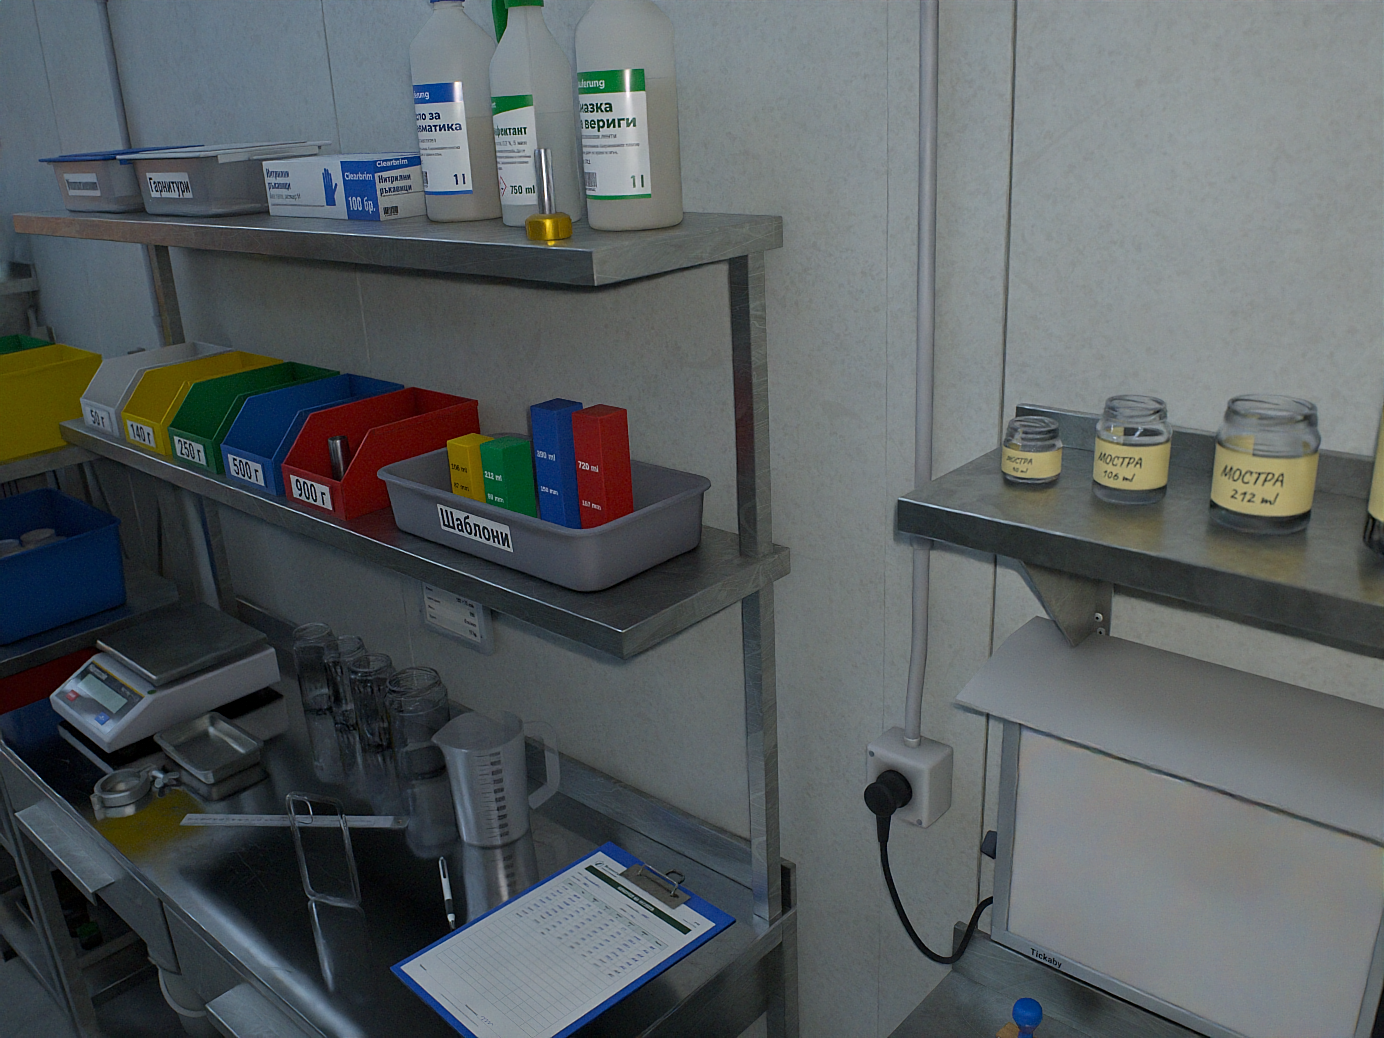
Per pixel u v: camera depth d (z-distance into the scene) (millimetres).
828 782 1319
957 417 1069
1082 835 1047
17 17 2197
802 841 1377
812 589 1250
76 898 2516
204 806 1654
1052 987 1167
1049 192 948
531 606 1151
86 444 1852
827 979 1420
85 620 2240
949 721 1178
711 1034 1362
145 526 2477
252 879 1491
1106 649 1002
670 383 1302
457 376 1563
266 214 1456
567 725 1630
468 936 1367
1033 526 824
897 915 1307
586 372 1389
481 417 1554
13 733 1873
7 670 2093
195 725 1835
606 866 1482
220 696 1896
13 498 2448
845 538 1199
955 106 981
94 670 1920
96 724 1806
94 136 2107
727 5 1103
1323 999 932
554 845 1535
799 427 1197
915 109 1006
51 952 2251
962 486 910
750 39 1098
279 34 1614
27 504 2471
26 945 2489
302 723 1868
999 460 966
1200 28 834
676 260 1024
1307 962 933
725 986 1319
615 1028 1226
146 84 1916
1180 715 909
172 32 1811
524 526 1169
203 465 1604
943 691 1172
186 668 1845
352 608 1951
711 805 1470
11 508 2448
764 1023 1531
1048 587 940
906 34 990
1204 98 847
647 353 1312
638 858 1501
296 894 1459
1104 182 915
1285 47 800
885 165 1042
